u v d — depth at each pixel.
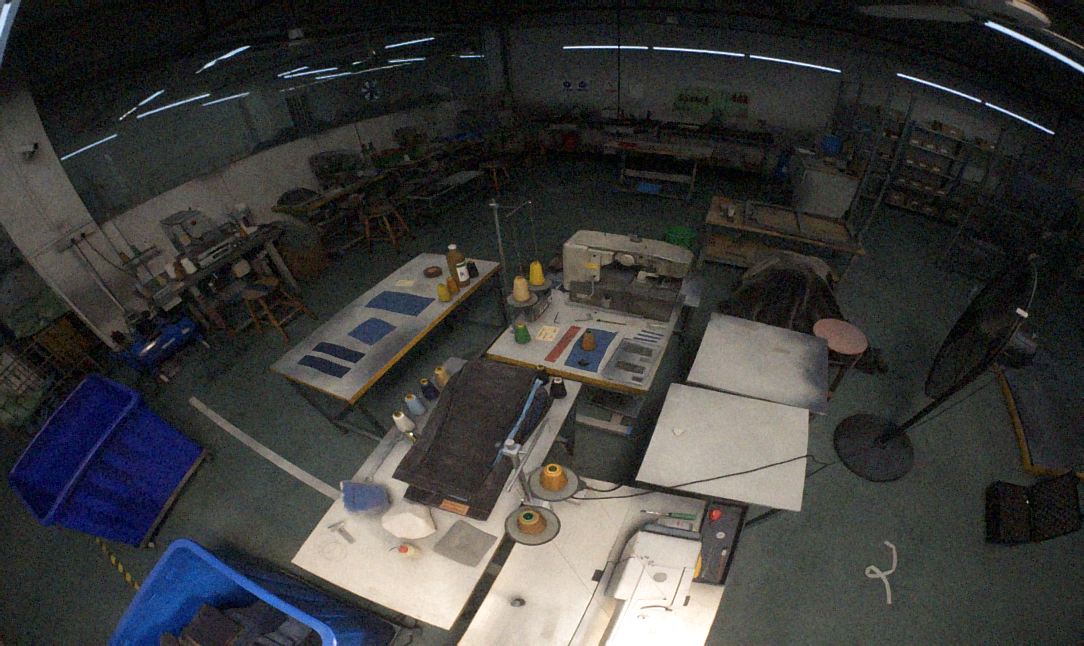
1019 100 2.287
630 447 1.970
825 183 3.349
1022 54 1.260
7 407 1.567
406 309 1.808
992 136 3.063
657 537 0.763
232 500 1.720
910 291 2.947
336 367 1.531
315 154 3.389
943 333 2.479
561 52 4.978
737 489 1.051
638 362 1.467
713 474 1.100
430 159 4.519
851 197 3.329
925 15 0.468
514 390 1.131
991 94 2.535
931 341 2.417
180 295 2.593
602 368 1.458
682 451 1.174
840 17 2.842
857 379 2.199
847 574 1.270
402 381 2.398
